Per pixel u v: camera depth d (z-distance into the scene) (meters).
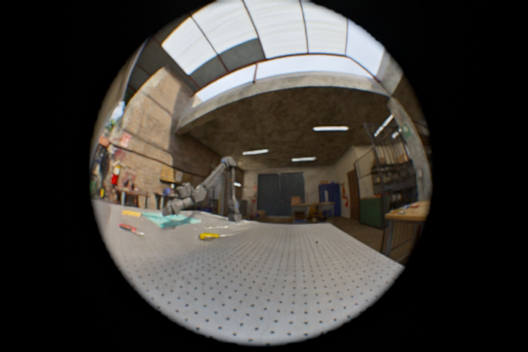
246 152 4.344
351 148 3.223
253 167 6.436
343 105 1.634
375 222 1.457
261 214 5.126
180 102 2.396
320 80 1.218
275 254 0.320
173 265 0.144
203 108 2.027
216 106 1.817
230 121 2.552
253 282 0.166
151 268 0.087
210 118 2.074
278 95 1.536
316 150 3.904
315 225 0.700
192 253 0.242
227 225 0.686
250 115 2.357
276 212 5.769
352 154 3.199
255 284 0.155
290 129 2.818
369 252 0.161
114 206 0.213
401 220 0.262
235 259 0.268
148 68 1.067
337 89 1.151
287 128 2.786
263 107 2.099
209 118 2.070
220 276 0.168
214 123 2.584
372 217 1.627
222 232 0.539
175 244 0.256
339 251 0.251
